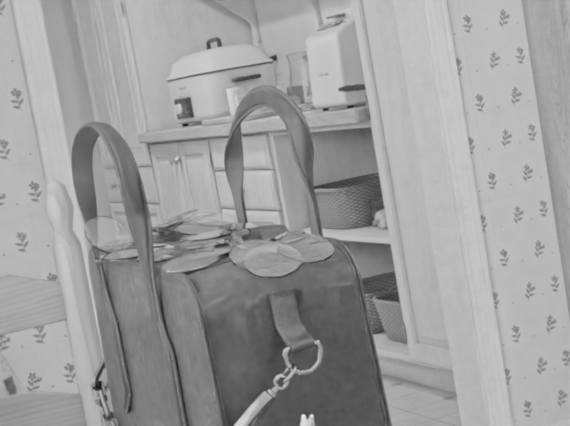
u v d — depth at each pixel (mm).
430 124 3029
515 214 3090
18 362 2562
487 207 3054
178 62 5472
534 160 3112
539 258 3124
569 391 3172
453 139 2995
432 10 2964
